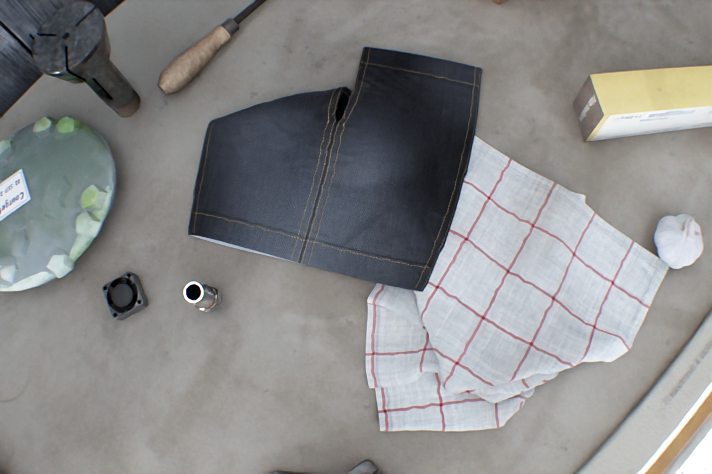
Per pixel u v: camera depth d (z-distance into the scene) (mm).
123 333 524
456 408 486
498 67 555
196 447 496
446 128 538
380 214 524
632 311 493
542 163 530
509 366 466
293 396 501
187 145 560
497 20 567
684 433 476
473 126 537
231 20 564
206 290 480
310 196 534
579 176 525
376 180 532
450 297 492
